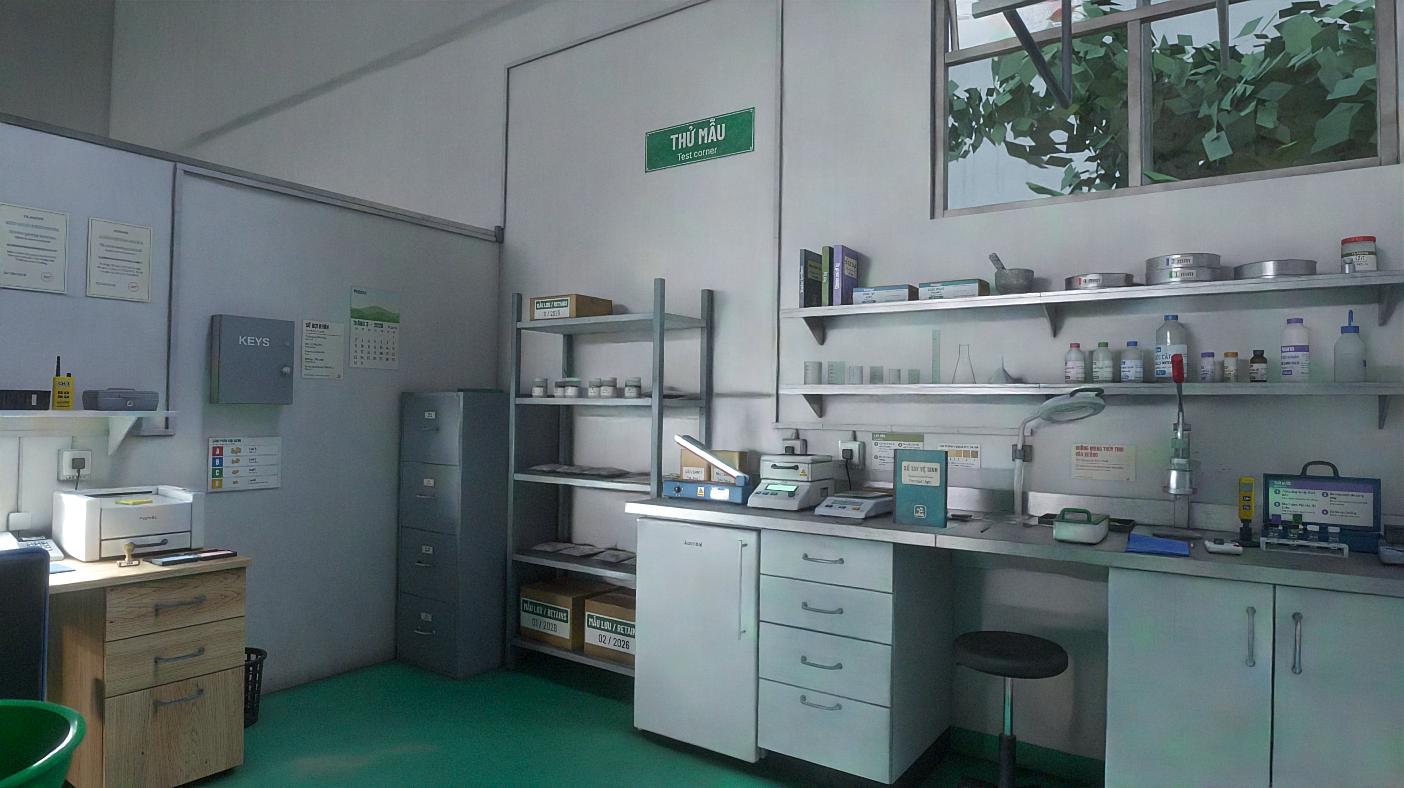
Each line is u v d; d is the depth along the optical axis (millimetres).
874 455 3144
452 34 4735
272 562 3405
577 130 4121
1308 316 2364
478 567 3707
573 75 4148
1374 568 1868
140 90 7430
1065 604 2735
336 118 5440
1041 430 2795
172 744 2469
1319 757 1835
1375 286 2266
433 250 4081
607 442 3950
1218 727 1953
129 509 2601
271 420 3401
